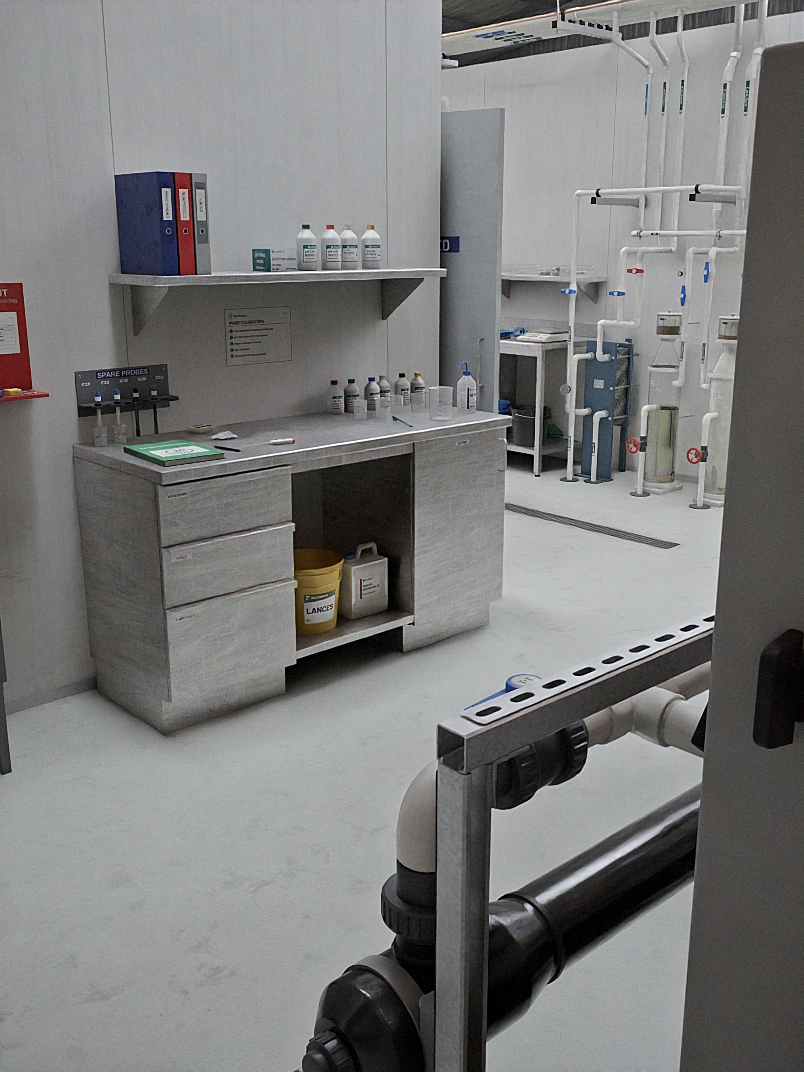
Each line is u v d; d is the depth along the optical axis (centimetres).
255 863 280.4
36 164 338.2
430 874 119.4
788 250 41.7
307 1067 117.4
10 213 335.8
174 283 345.4
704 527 604.9
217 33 370.9
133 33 351.0
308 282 417.1
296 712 369.3
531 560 543.2
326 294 424.1
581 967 240.6
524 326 796.3
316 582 384.3
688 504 657.0
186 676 346.0
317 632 391.8
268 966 240.9
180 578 337.1
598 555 551.7
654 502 662.0
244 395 407.5
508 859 282.1
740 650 46.5
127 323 369.4
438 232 457.4
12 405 348.1
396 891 123.7
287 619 369.7
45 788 318.7
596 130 721.5
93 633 379.3
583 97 724.5
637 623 454.5
